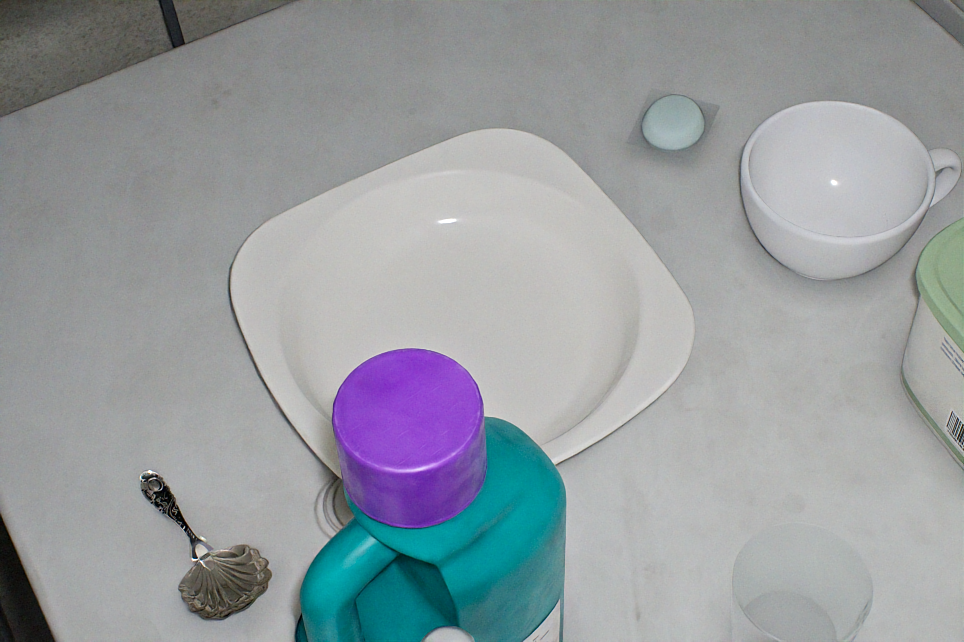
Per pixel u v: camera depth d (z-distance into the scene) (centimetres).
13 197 96.8
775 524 80.8
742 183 87.5
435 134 98.8
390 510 57.3
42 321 90.7
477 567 61.7
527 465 63.2
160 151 98.7
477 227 92.1
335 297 89.4
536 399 85.0
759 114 98.8
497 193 91.3
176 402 86.9
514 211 91.5
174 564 80.7
